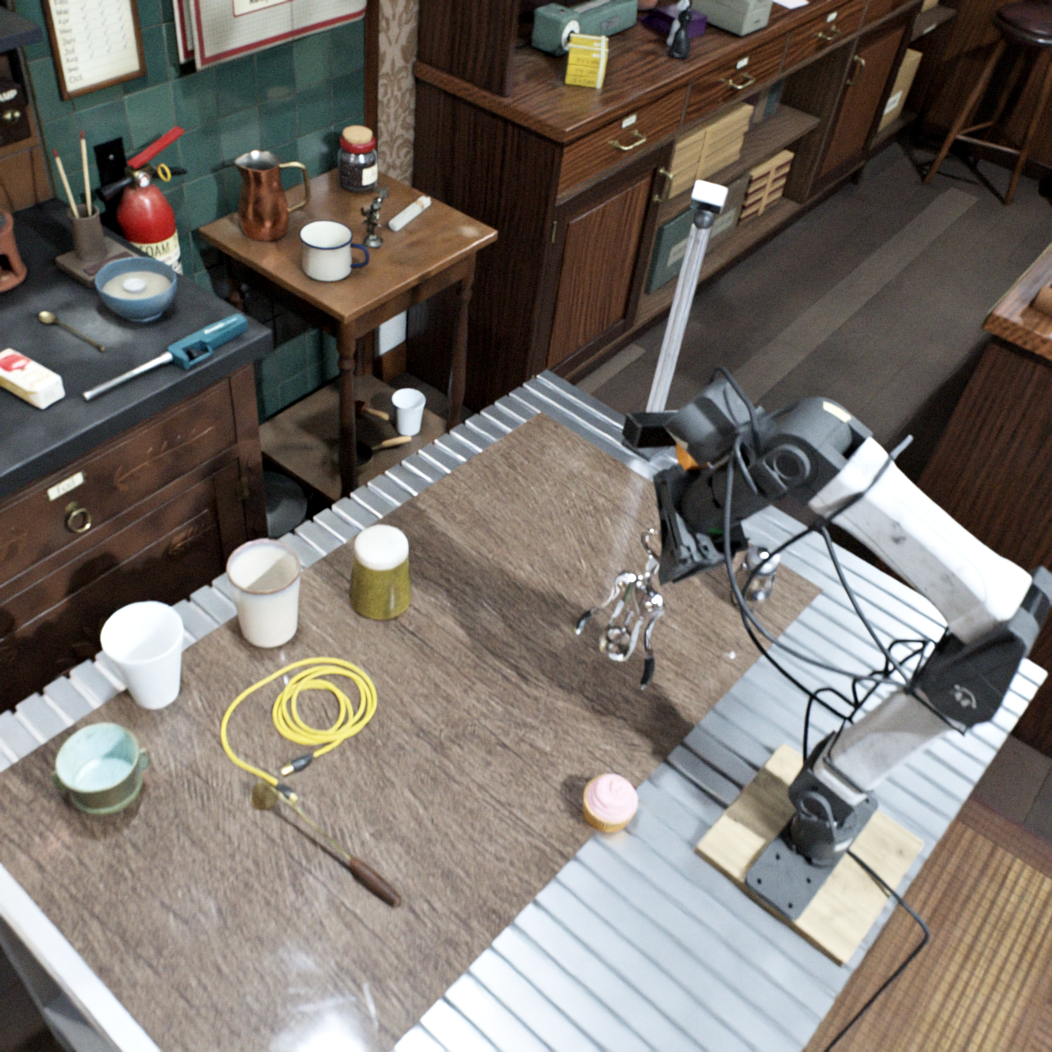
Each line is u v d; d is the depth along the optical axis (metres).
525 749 1.291
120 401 1.532
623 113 2.438
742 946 1.148
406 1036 1.050
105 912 1.103
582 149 2.426
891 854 1.224
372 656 1.365
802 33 3.059
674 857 1.214
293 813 1.202
